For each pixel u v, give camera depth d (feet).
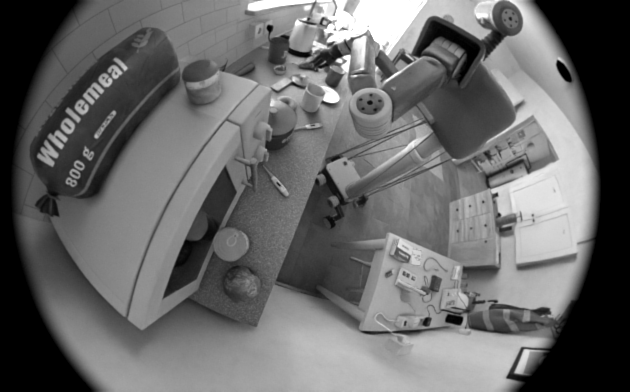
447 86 1.105
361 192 3.556
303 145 1.882
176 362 0.385
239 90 0.831
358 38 1.148
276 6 1.769
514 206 3.444
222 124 0.754
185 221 0.592
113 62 0.262
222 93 0.793
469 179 9.217
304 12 3.003
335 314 2.571
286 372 0.693
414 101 0.969
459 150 1.299
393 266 2.219
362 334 1.752
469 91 0.932
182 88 0.733
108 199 0.433
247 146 1.029
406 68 0.899
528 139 5.429
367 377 0.724
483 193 4.992
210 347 0.668
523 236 2.646
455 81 0.988
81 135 0.237
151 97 0.558
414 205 6.118
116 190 0.462
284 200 1.606
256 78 2.084
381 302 1.967
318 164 1.851
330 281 4.233
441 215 6.555
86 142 0.270
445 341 1.365
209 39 1.358
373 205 5.481
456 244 5.581
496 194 4.354
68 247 0.240
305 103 1.969
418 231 5.744
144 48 0.361
